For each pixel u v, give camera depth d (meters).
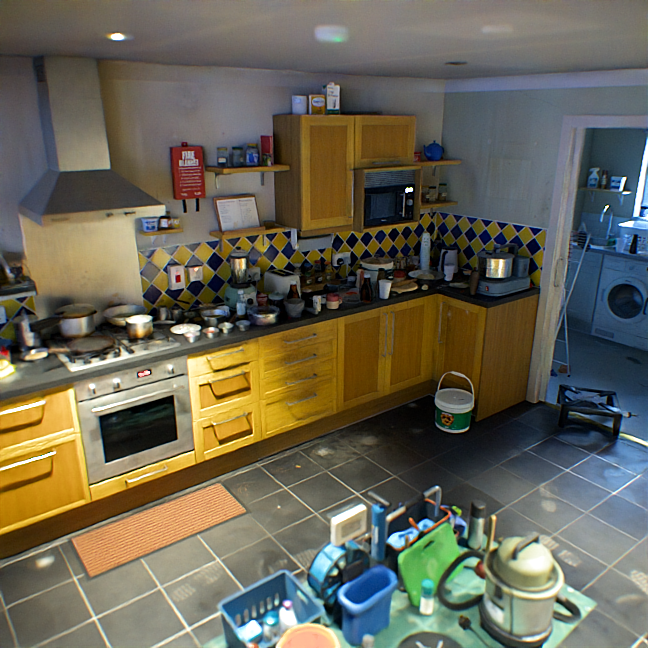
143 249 3.541
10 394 2.719
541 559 2.394
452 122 4.687
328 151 3.774
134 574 2.883
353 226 4.059
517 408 4.530
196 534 3.155
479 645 2.499
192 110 3.498
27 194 3.064
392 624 2.600
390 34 2.048
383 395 4.327
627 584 2.828
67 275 3.315
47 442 2.900
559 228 4.145
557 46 2.379
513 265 4.257
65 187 2.881
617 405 4.209
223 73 3.520
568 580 2.852
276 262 4.151
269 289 3.997
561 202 4.085
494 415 4.423
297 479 3.638
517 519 3.282
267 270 4.124
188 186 3.565
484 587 2.807
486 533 3.171
